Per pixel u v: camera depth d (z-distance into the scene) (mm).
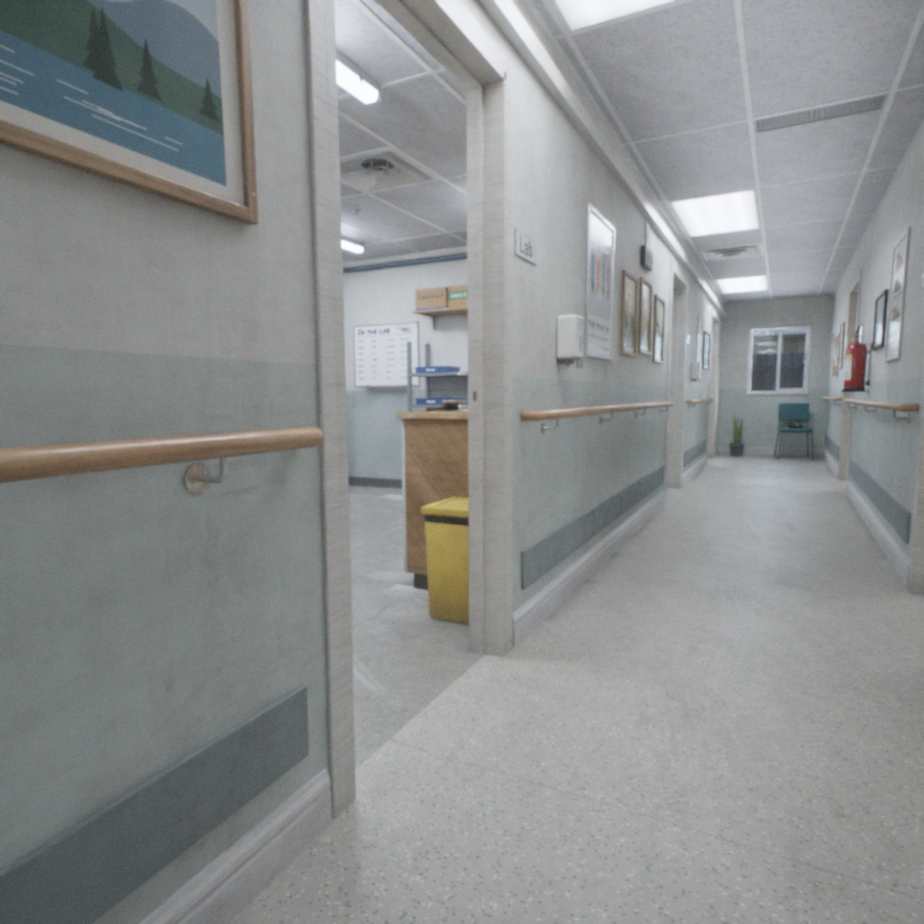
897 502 3570
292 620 1331
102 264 932
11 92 812
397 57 2680
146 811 1023
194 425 1087
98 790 964
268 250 1225
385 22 2434
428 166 3935
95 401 931
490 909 1215
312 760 1411
